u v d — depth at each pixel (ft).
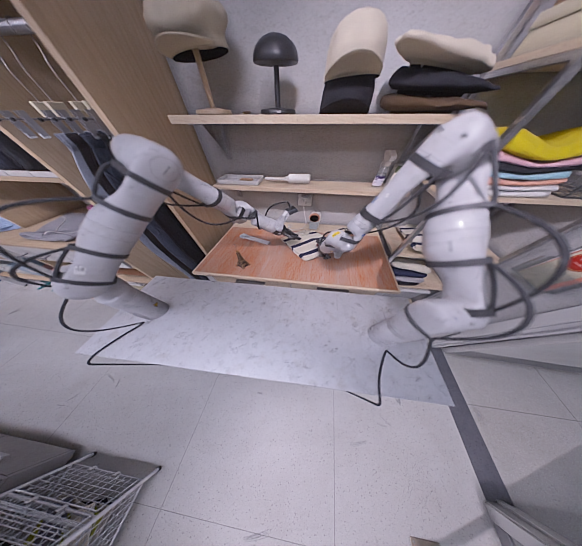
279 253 2.953
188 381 3.593
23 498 1.896
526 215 0.761
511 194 1.783
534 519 2.231
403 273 3.376
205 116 1.748
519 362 3.661
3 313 4.842
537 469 2.689
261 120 1.717
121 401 3.347
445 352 3.976
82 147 1.687
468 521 2.349
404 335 1.342
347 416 3.168
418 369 1.617
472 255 0.921
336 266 2.697
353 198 3.104
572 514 2.387
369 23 1.282
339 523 2.342
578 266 1.943
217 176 3.068
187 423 3.105
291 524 2.338
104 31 1.370
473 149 0.836
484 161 0.927
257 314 2.067
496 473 2.661
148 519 2.371
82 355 3.989
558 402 3.308
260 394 3.421
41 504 1.890
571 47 1.066
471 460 2.761
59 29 1.153
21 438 2.831
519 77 1.698
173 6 1.230
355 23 1.289
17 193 3.166
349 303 2.181
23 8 1.021
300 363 1.660
